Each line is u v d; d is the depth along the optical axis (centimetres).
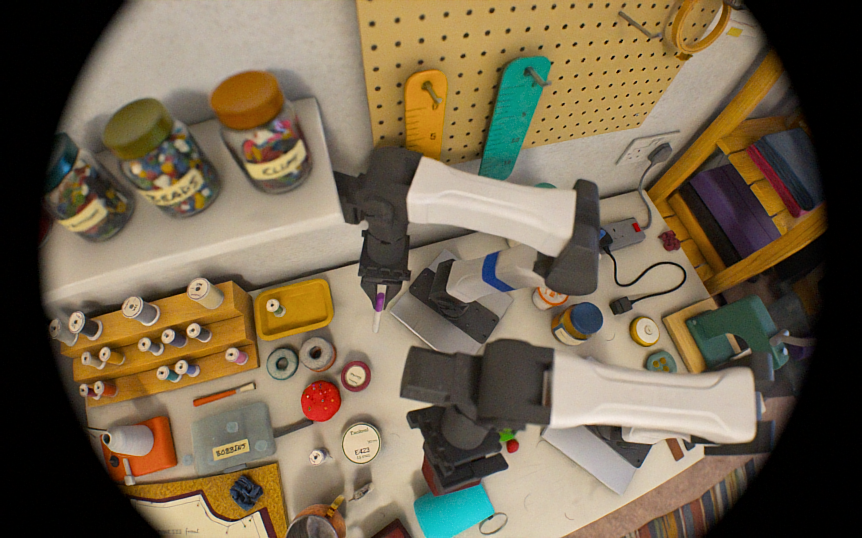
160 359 61.4
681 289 81.0
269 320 71.8
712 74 59.0
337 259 78.6
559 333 70.9
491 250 82.8
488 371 31.2
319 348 68.7
